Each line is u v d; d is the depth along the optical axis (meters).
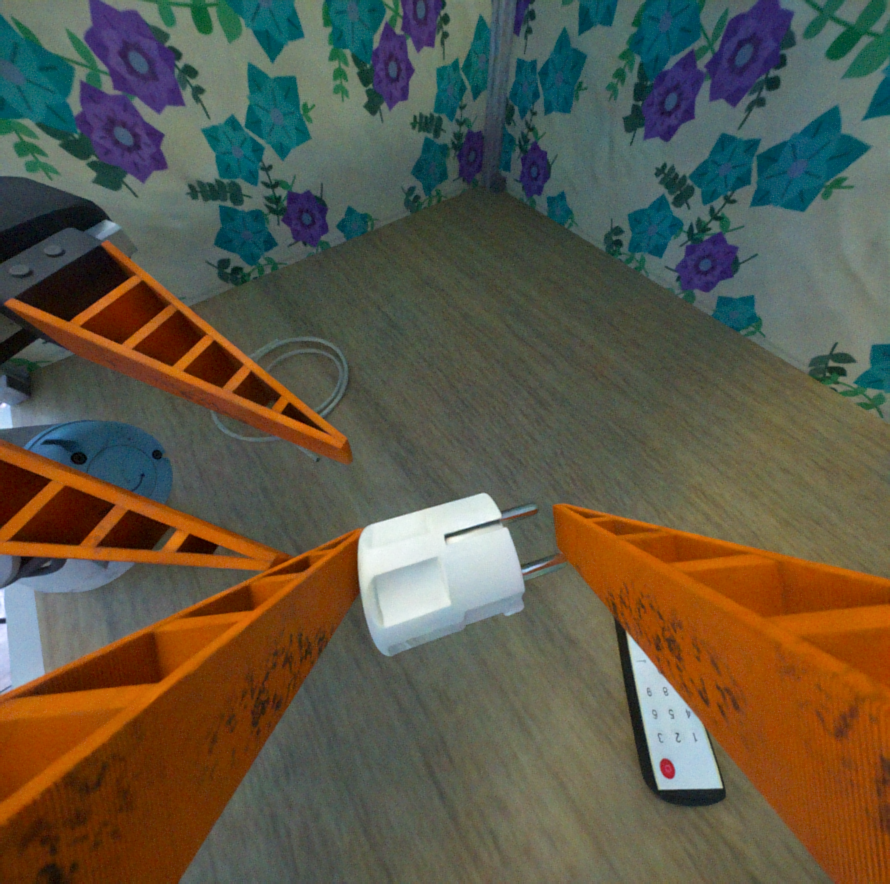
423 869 0.238
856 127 0.319
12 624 0.316
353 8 0.407
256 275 0.561
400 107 0.516
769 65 0.339
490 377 0.458
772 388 0.449
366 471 0.390
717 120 0.392
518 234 0.627
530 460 0.396
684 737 0.257
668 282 0.541
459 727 0.277
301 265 0.581
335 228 0.587
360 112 0.488
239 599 0.060
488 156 0.657
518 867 0.239
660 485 0.381
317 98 0.447
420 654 0.302
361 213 0.597
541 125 0.563
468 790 0.258
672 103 0.415
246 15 0.360
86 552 0.066
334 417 0.427
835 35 0.301
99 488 0.071
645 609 0.050
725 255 0.459
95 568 0.309
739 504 0.370
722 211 0.435
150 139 0.381
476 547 0.077
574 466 0.393
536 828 0.248
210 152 0.419
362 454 0.401
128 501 0.071
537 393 0.445
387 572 0.073
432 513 0.087
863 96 0.307
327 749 0.270
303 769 0.264
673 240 0.500
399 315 0.519
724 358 0.475
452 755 0.268
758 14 0.327
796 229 0.390
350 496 0.375
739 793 0.257
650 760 0.251
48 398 0.442
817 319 0.420
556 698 0.286
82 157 0.360
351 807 0.254
